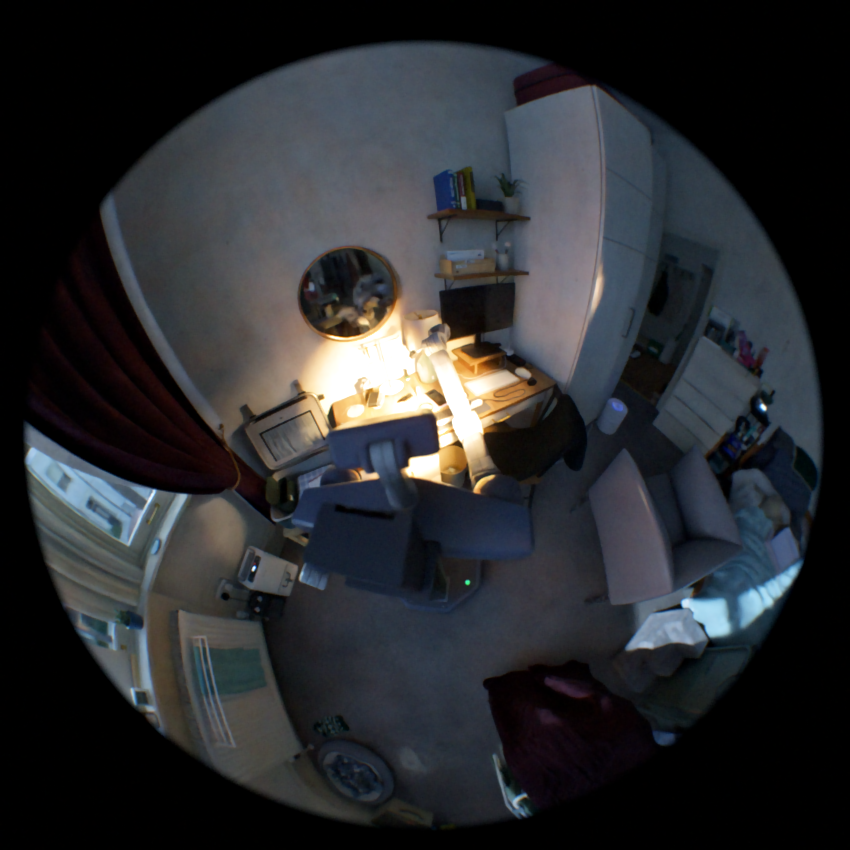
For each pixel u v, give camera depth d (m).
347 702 0.634
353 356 1.119
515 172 0.591
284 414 1.085
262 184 0.366
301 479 1.172
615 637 0.666
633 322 1.030
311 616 1.025
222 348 0.747
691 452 0.704
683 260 1.290
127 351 0.305
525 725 0.272
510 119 0.318
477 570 0.975
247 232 0.486
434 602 0.890
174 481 0.505
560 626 0.834
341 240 0.698
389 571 0.211
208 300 0.578
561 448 0.830
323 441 1.227
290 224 0.553
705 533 0.475
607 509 0.868
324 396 1.146
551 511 1.345
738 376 0.602
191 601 0.566
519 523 0.383
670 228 0.671
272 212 0.479
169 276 0.394
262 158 0.274
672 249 1.353
